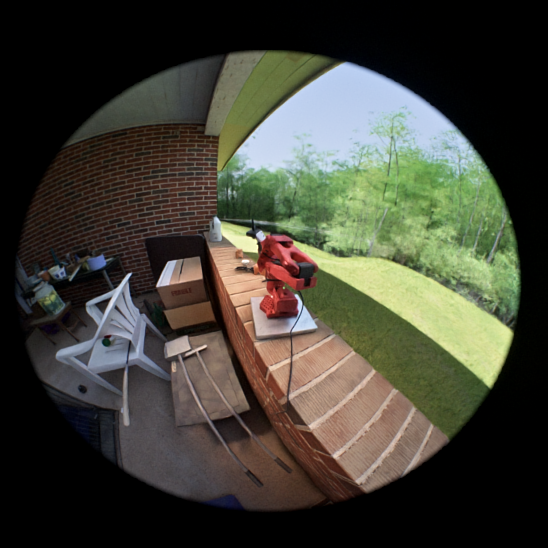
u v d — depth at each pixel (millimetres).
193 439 386
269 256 389
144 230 1245
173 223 1399
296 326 316
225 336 1215
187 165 1078
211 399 464
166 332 1138
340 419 131
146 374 703
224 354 722
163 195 1152
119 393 442
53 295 417
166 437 340
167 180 1074
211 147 1055
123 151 577
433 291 3337
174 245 1308
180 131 761
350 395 171
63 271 581
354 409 143
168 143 799
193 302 857
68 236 627
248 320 348
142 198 1036
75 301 950
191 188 1270
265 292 472
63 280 558
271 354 261
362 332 1421
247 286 498
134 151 653
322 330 325
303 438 152
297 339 299
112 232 1015
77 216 620
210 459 289
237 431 492
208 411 406
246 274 584
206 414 382
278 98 498
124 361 459
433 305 2315
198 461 258
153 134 635
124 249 1202
